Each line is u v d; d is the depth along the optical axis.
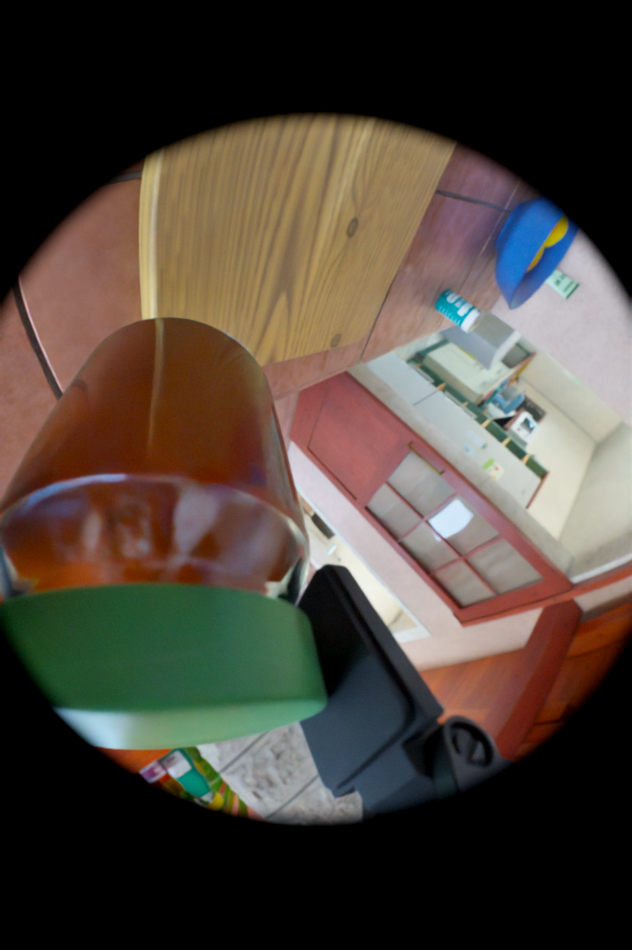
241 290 0.176
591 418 4.151
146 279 0.139
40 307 0.121
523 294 0.460
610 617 1.211
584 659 1.302
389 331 0.383
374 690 0.051
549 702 1.271
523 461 2.966
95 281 0.132
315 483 2.958
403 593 2.729
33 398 0.149
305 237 0.176
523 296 0.460
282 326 0.222
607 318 0.472
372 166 0.163
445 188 0.243
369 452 2.125
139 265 0.142
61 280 0.120
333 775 0.052
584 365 0.542
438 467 1.740
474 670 2.249
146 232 0.122
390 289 0.313
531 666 1.277
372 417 1.950
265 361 0.238
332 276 0.217
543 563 1.501
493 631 2.083
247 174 0.126
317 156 0.138
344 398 2.056
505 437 3.155
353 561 5.439
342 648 0.061
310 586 0.075
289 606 0.051
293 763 0.859
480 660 2.305
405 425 1.794
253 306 0.191
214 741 0.065
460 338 2.318
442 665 2.819
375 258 0.233
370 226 0.202
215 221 0.134
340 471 2.487
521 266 0.345
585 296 0.484
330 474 2.594
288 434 2.789
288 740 0.900
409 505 2.082
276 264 0.178
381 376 2.638
